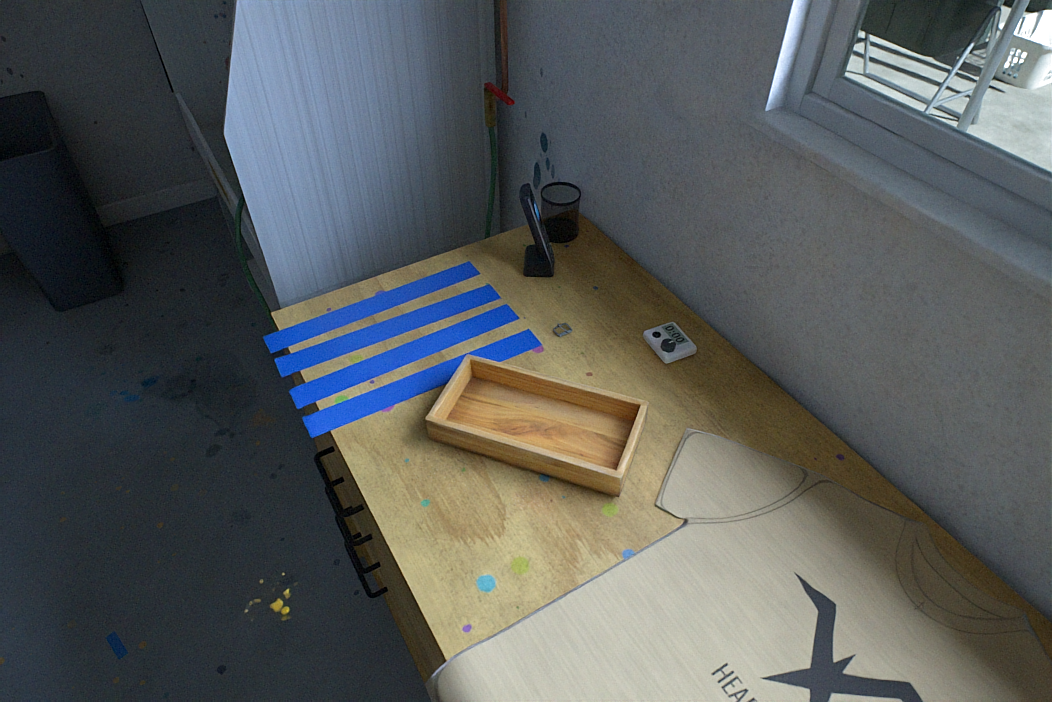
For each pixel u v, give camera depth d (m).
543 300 1.324
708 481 1.030
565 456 0.995
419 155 1.631
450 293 1.338
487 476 1.040
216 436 2.224
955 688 0.825
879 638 0.866
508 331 1.263
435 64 1.512
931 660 0.848
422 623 0.940
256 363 2.454
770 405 1.141
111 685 1.687
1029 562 0.905
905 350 0.952
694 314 1.298
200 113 2.260
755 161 1.062
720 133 1.105
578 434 1.076
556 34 1.398
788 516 0.989
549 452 1.001
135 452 2.178
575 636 0.867
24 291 2.725
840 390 1.083
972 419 0.901
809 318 1.084
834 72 0.943
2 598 1.841
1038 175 0.772
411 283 1.357
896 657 0.850
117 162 2.915
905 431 1.002
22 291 2.725
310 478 2.112
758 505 1.001
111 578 1.882
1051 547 0.870
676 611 0.890
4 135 2.602
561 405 1.119
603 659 0.847
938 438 0.957
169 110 2.896
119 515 2.019
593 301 1.323
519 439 1.071
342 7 1.341
